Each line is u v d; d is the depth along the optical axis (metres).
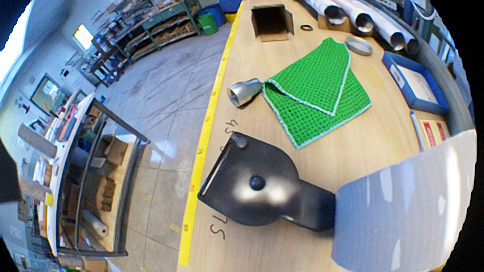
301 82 0.196
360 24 0.200
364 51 0.180
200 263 0.138
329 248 0.108
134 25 2.054
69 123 0.677
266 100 0.201
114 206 1.013
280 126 0.184
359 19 0.195
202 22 1.932
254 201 0.128
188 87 1.595
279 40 0.268
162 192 1.120
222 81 0.251
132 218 1.094
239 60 0.267
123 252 0.908
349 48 0.207
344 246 0.053
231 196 0.135
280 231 0.133
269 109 0.199
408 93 0.116
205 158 0.195
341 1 0.196
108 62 3.076
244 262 0.128
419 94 0.110
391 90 0.147
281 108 0.187
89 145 1.475
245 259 0.129
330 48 0.199
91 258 0.793
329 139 0.157
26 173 1.248
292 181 0.127
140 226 1.039
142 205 1.122
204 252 0.143
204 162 0.193
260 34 0.294
